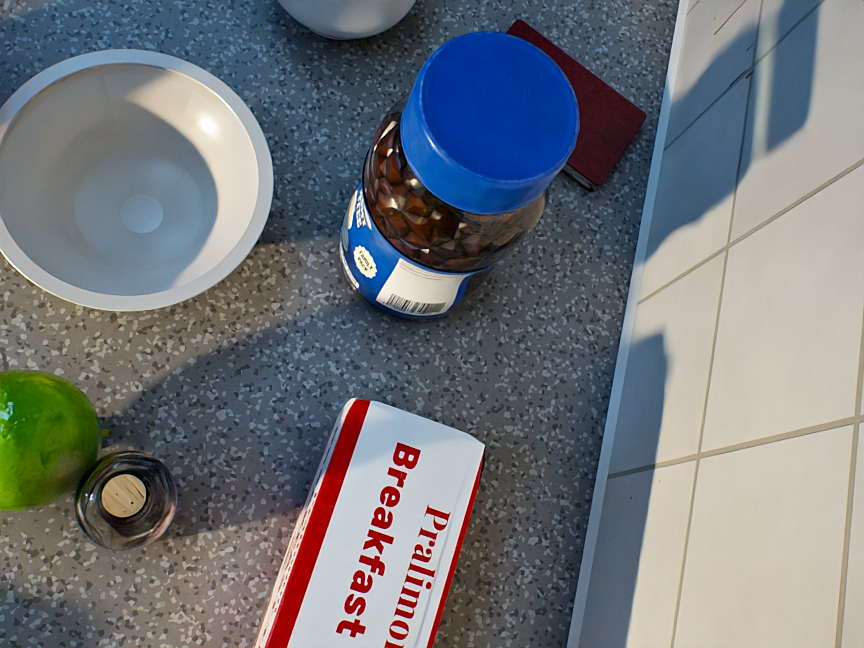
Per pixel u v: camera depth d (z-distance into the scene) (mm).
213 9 491
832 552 276
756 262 377
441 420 460
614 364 491
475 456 379
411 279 413
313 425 444
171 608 407
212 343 443
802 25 400
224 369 441
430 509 368
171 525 416
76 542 405
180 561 413
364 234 416
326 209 476
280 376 446
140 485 322
